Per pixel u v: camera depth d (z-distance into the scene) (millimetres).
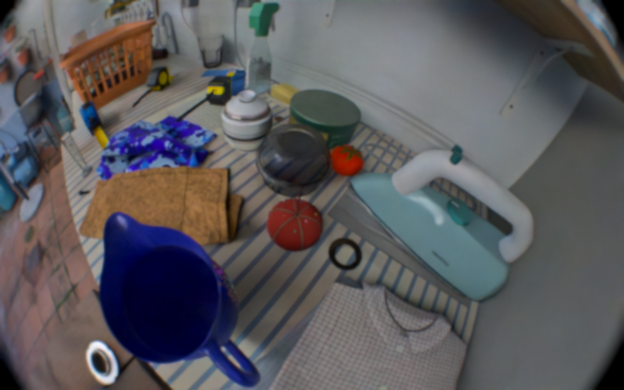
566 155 173
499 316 196
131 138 266
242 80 525
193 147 313
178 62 670
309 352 157
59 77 393
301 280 239
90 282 741
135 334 96
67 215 910
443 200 236
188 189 278
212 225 249
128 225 122
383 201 271
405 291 246
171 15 622
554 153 211
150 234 127
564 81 143
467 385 151
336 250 271
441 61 309
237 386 136
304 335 166
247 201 294
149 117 379
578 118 139
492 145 335
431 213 229
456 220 214
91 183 252
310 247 248
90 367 100
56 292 576
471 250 204
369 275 255
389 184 261
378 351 165
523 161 297
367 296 205
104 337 143
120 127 349
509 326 163
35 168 889
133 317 116
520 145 287
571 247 117
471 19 216
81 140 306
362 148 414
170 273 181
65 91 466
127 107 398
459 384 165
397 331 181
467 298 234
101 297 84
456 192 389
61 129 1190
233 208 270
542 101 205
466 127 356
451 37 265
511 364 113
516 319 158
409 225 251
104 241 104
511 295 198
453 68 302
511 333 151
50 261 663
